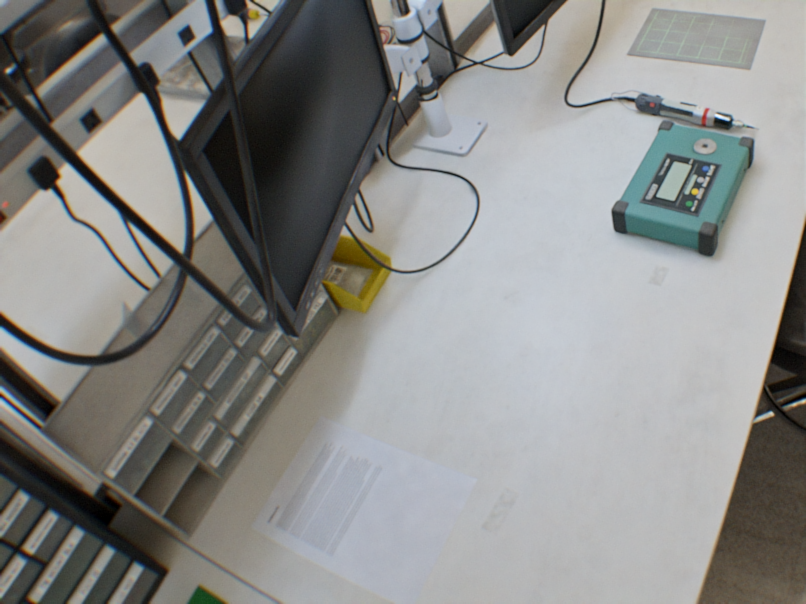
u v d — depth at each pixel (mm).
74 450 814
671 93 1590
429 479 1009
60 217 1544
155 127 1758
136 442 837
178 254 456
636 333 1155
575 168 1450
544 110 1597
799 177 1362
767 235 1270
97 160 1691
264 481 1024
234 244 768
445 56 1719
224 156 735
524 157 1491
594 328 1171
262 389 1074
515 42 1353
